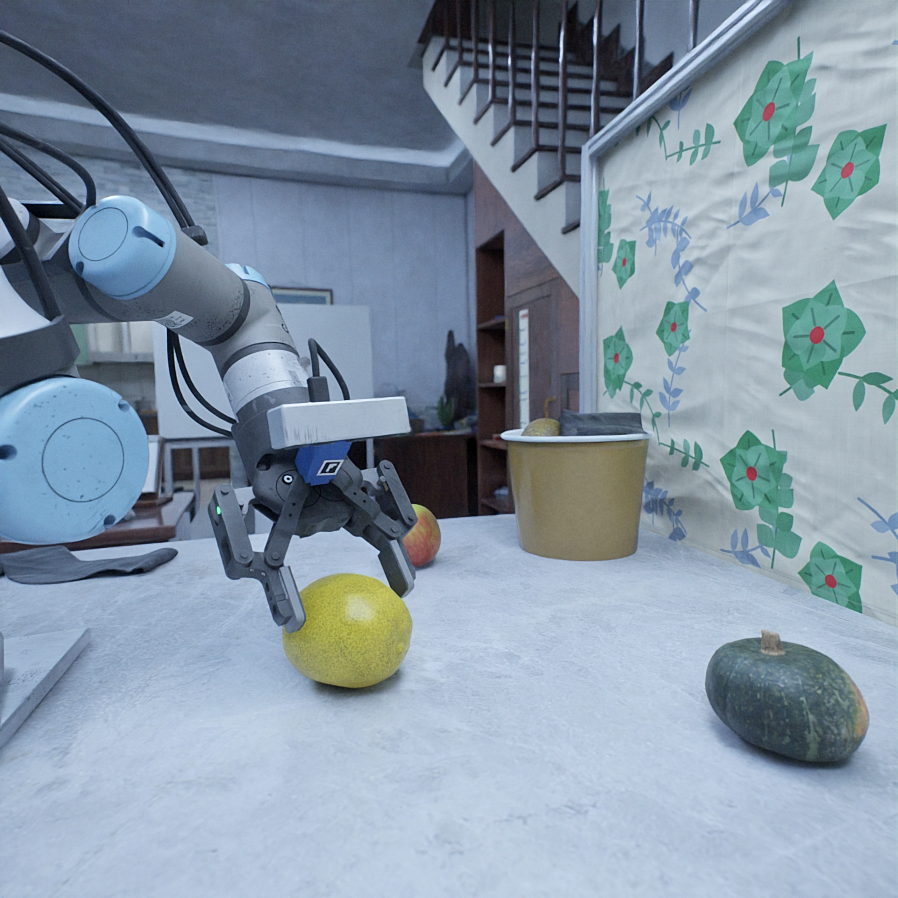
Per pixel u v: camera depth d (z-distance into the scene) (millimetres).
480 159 3172
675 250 803
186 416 3424
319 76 4436
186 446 3449
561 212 2375
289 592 412
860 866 293
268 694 439
